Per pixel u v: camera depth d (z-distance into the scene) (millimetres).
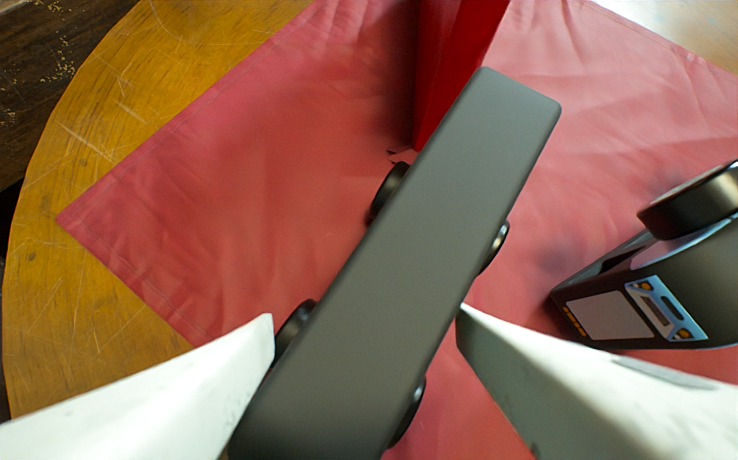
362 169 223
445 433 174
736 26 287
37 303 186
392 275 98
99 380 175
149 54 247
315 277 198
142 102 233
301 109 236
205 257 199
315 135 230
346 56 254
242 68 246
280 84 243
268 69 247
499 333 81
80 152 218
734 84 264
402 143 231
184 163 218
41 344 180
